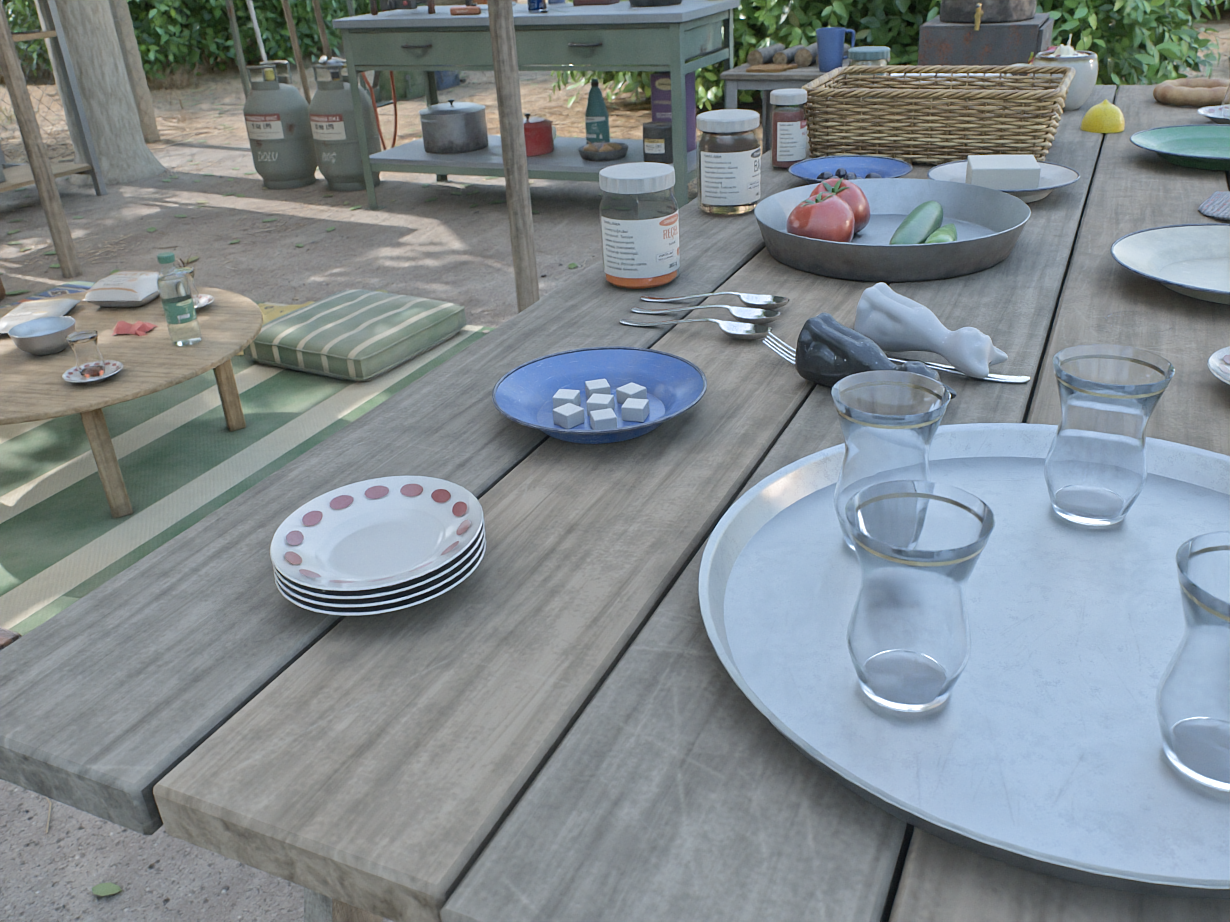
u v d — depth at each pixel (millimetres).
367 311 3010
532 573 578
